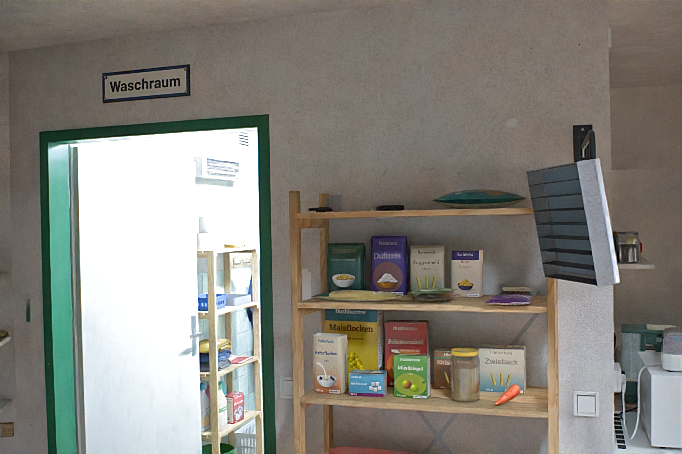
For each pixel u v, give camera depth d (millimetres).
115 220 3297
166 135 2783
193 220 3927
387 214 2140
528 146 2316
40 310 2939
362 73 2488
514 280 2336
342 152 2515
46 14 2470
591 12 2247
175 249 3758
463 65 2378
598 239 1649
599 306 2254
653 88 4083
